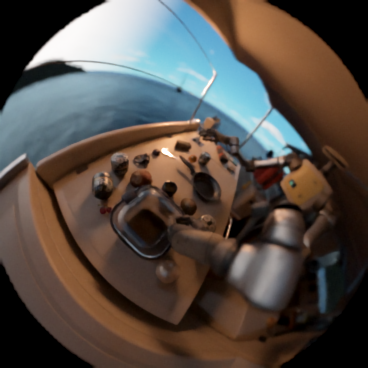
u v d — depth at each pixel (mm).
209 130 589
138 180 379
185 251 164
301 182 385
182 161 597
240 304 301
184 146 738
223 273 112
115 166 344
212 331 207
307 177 349
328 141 382
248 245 110
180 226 184
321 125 360
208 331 201
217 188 623
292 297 1063
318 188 275
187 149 790
